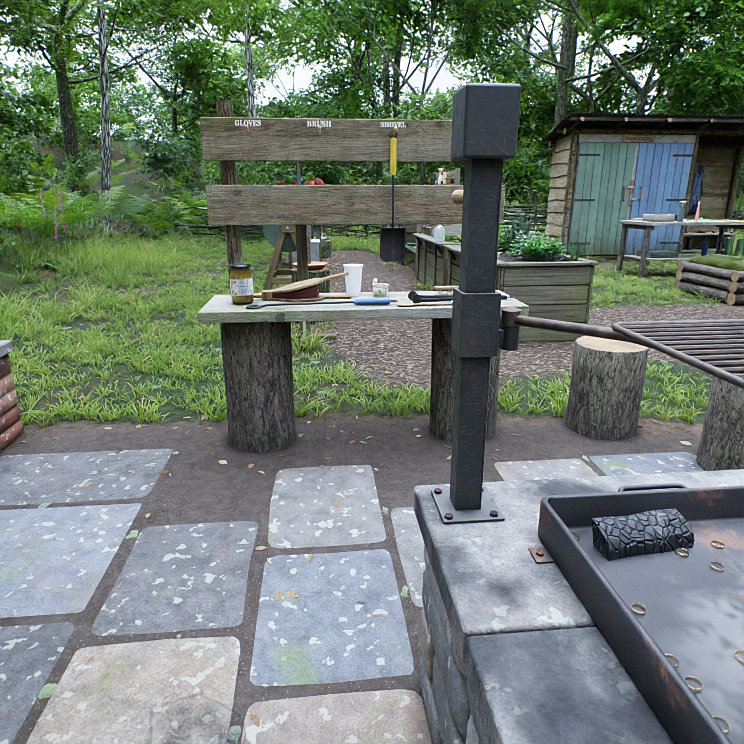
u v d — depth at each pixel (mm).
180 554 1771
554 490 1159
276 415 2450
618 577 879
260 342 2327
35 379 3371
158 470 2312
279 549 1798
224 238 12368
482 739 774
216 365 3749
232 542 1832
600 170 9109
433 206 2579
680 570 896
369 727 1195
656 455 2443
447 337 2456
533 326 952
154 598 1578
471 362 986
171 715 1223
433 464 2365
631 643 700
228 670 1339
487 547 971
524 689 692
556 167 9525
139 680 1311
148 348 4037
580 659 737
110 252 9276
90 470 2312
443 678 1010
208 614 1517
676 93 14846
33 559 1747
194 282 7341
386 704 1248
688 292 6438
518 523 1042
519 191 18009
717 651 737
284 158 2455
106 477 2255
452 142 927
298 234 4142
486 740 756
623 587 857
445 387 2524
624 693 686
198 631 1460
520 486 1175
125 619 1500
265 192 2489
